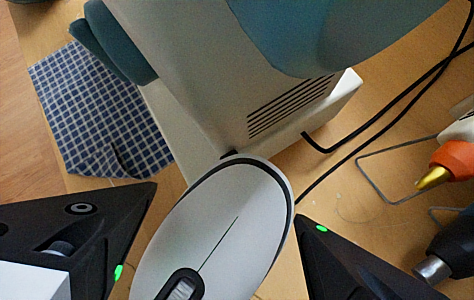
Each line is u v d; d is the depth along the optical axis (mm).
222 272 85
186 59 61
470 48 280
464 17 293
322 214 243
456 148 133
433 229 228
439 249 187
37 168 1129
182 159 183
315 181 250
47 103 324
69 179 288
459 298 210
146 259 97
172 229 94
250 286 90
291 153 266
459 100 263
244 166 99
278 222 91
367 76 284
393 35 55
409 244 226
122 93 317
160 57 59
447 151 135
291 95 128
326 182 252
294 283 228
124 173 268
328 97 184
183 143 187
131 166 283
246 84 91
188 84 73
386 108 264
